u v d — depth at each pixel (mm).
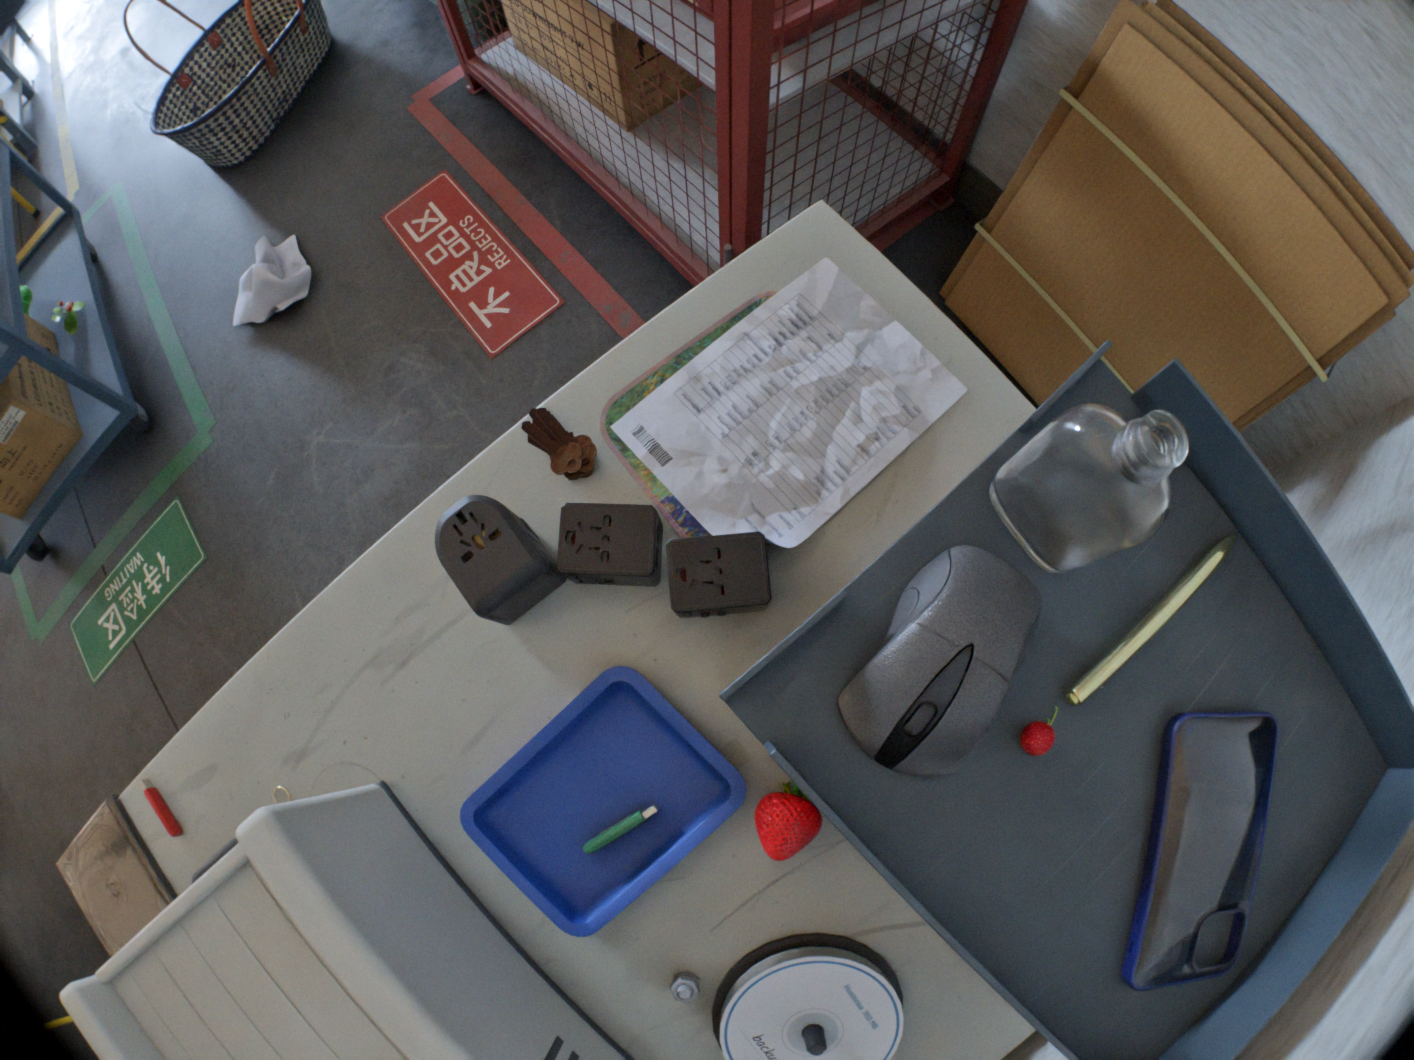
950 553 340
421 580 523
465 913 429
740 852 480
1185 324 958
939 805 328
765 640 513
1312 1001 263
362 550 1279
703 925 467
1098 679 327
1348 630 308
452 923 404
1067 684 340
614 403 549
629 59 1181
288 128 1525
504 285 1395
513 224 1429
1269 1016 245
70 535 1286
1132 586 351
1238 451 321
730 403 548
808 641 347
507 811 482
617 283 1393
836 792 331
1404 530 576
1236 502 344
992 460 366
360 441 1327
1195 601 348
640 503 535
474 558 460
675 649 512
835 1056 410
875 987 422
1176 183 835
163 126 1343
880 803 329
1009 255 1166
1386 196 621
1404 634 464
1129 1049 290
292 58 1428
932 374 556
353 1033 330
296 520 1293
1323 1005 252
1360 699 321
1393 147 564
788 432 543
